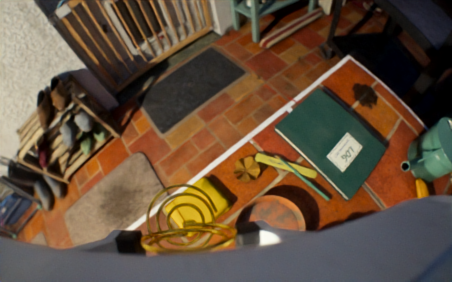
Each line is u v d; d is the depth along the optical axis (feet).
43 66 2.526
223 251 0.171
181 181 3.528
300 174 1.284
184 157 3.694
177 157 3.711
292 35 4.617
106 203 3.499
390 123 1.347
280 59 4.324
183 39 4.757
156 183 3.543
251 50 4.529
